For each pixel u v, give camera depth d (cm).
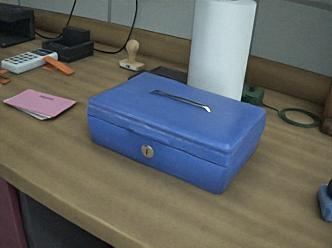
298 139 67.5
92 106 57.3
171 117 53.2
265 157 61.0
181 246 42.1
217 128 51.3
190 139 49.5
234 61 64.8
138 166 56.1
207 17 62.2
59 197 48.2
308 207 49.7
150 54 104.5
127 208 47.4
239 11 60.5
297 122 73.2
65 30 100.4
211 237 43.7
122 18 107.5
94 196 49.0
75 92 78.7
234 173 53.4
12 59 88.4
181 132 50.3
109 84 84.0
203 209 48.3
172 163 52.9
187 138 49.7
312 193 52.7
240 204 49.7
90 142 61.1
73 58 95.3
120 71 92.0
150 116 53.1
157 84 64.0
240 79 67.8
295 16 81.1
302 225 46.3
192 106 57.1
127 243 43.6
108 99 57.1
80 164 55.3
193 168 51.1
